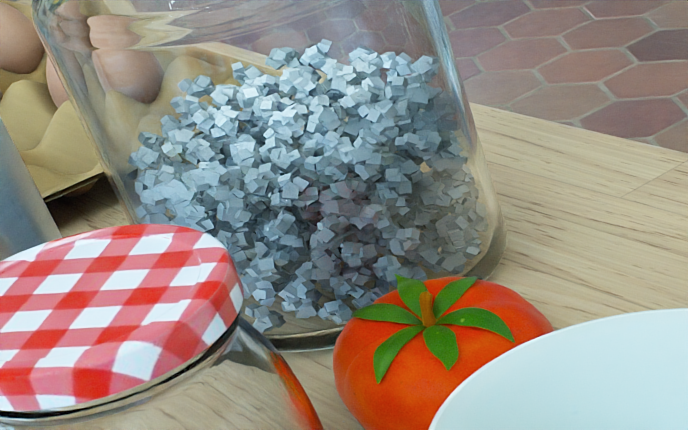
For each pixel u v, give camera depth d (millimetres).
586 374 325
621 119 2494
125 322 305
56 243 346
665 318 324
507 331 370
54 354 299
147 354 296
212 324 306
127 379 296
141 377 297
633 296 441
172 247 332
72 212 590
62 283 328
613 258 464
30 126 642
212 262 319
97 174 574
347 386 380
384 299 395
